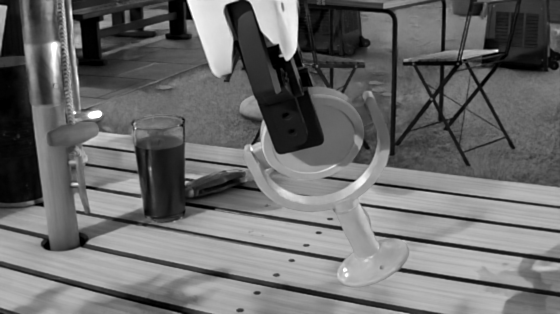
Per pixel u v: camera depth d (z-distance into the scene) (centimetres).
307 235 90.9
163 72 560.0
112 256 85.8
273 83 39.4
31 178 100.7
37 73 81.3
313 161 48.9
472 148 346.9
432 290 76.5
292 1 41.8
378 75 535.1
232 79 531.1
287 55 39.5
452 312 72.0
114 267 83.1
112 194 105.5
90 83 530.2
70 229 88.1
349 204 49.0
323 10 604.8
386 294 76.0
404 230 91.4
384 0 342.1
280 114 44.5
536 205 98.6
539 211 95.7
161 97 482.7
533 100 456.9
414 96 474.1
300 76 46.4
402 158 354.4
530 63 545.3
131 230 93.0
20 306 74.5
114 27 618.7
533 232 89.4
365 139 387.4
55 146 79.3
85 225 94.7
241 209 99.2
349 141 48.3
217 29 38.5
